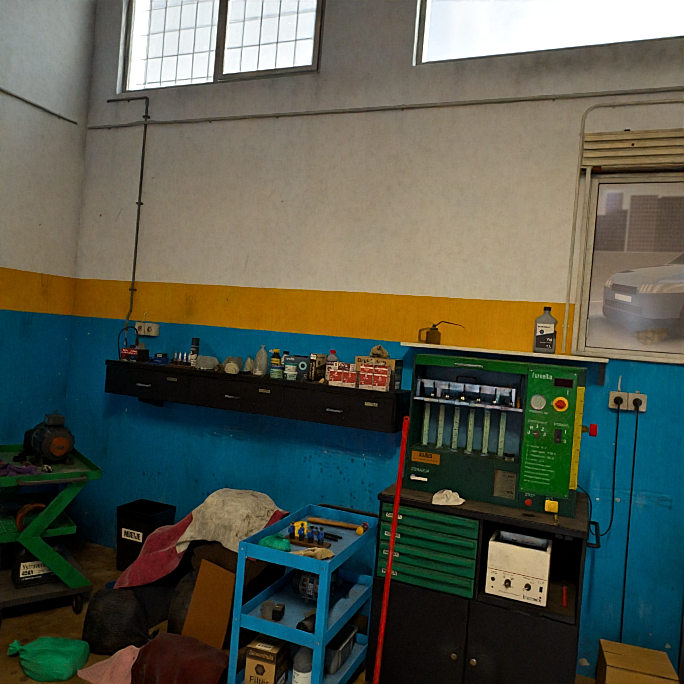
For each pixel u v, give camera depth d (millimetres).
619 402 2855
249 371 3563
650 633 2898
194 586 3044
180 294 3998
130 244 4169
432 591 2519
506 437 2779
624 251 2969
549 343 2966
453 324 3299
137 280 4138
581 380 2469
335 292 3572
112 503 4167
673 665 2858
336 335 3562
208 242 3924
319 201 3628
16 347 3950
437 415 2904
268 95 3783
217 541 3035
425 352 3355
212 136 3935
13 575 3177
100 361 4243
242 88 3857
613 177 2989
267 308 3744
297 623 2467
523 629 2376
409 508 2565
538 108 3160
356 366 3333
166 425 4012
